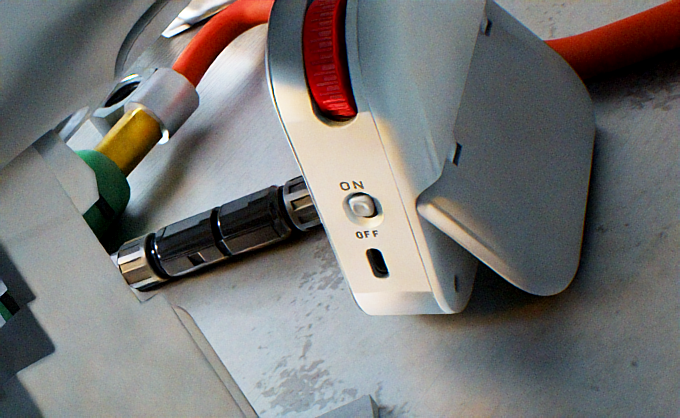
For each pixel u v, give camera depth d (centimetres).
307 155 20.6
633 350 19.5
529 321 21.9
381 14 18.8
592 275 21.6
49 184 11.3
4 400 10.4
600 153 24.2
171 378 11.0
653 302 20.0
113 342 10.8
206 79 42.5
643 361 19.1
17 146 10.3
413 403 22.3
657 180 22.3
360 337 25.0
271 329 27.5
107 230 38.0
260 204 29.5
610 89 25.6
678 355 18.7
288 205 28.9
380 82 18.9
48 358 10.4
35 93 9.9
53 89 10.2
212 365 11.8
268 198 29.4
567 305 21.5
